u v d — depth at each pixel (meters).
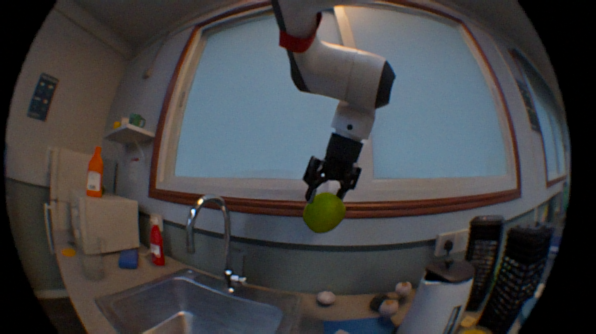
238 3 0.913
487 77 0.458
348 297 0.478
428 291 0.189
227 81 0.842
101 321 0.112
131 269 0.438
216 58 0.902
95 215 0.428
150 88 0.957
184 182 0.794
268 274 0.587
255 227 0.627
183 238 0.694
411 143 0.567
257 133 0.749
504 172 0.400
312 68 0.241
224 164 0.764
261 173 0.718
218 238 0.653
